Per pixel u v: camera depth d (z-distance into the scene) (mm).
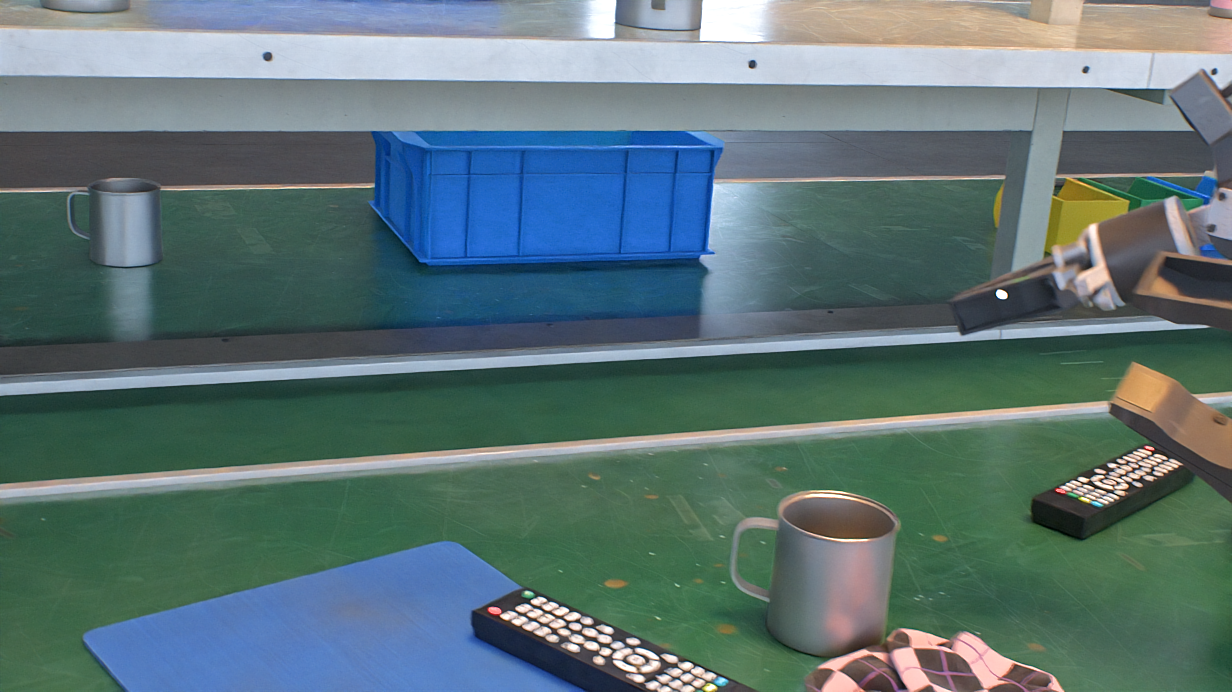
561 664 980
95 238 1789
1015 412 1514
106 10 1265
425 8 1447
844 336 1696
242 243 1922
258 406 1407
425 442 1354
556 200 1907
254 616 1037
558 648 981
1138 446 1405
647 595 1112
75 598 1051
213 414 1382
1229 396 1606
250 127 1434
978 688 986
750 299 1843
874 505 1082
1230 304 630
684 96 1576
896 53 1407
